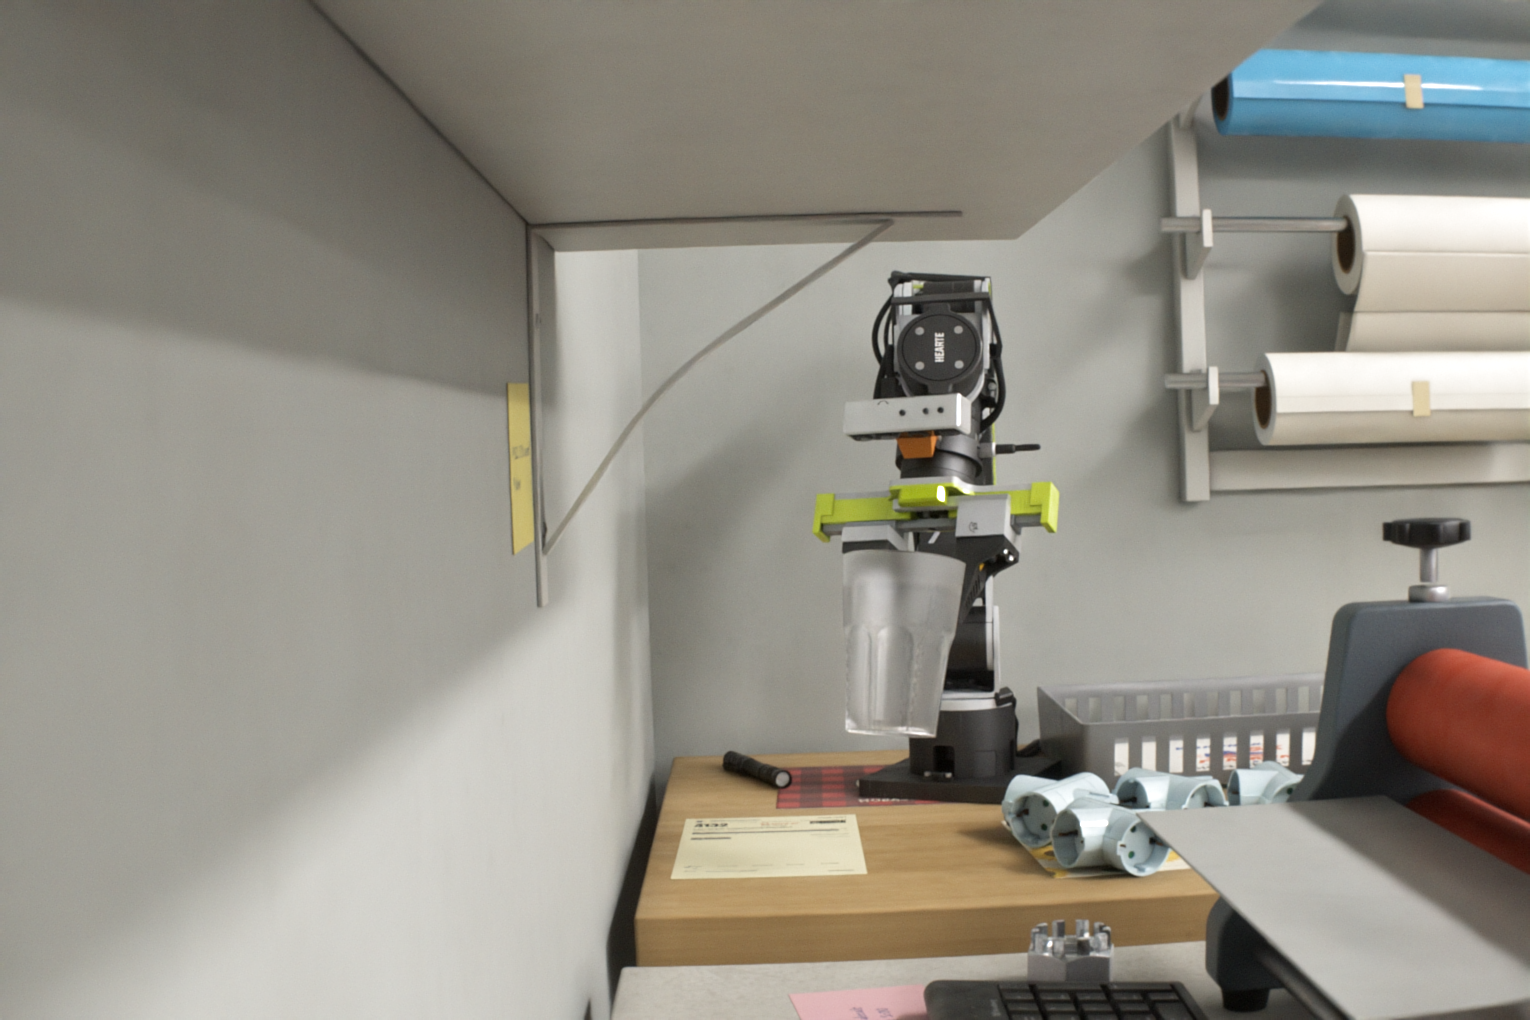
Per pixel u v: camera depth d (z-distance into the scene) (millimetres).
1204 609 1841
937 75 552
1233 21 476
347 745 461
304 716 417
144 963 290
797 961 1184
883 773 1601
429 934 560
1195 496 1806
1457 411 1709
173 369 324
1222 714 1778
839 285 1824
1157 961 1025
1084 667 1842
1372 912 681
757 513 1832
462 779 642
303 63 426
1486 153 1825
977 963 1044
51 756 255
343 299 472
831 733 1842
